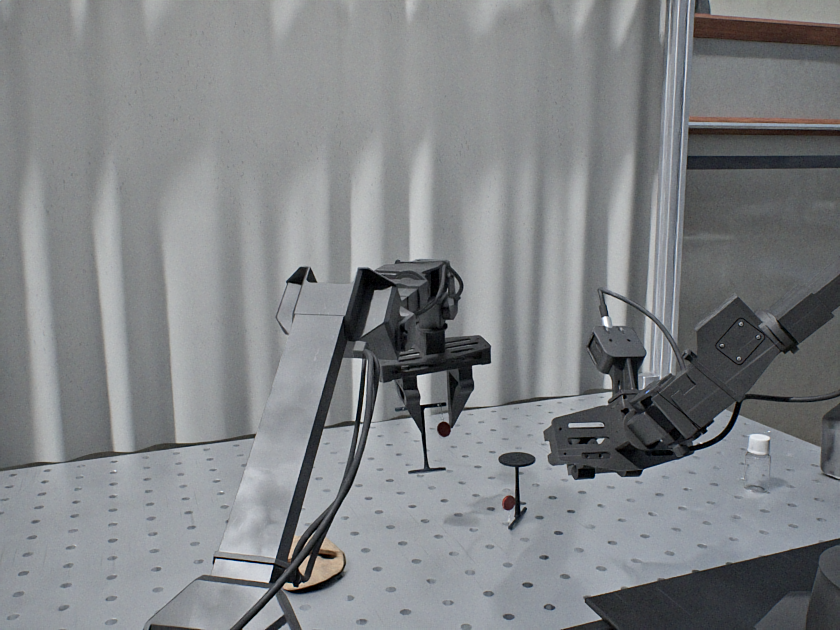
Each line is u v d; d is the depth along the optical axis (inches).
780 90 74.41
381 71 54.45
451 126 57.38
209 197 51.90
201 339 53.46
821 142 77.30
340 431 56.57
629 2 60.84
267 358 55.50
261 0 51.34
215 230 52.41
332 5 52.72
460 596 34.74
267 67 52.26
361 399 29.05
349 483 19.31
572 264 62.98
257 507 20.37
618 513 42.82
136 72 49.58
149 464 50.64
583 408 61.31
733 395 25.54
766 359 25.17
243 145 52.31
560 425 29.90
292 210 54.40
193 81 50.39
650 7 61.64
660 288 64.95
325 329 23.50
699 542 39.45
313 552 21.66
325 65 53.10
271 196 53.79
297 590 35.00
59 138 48.49
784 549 38.65
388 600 34.48
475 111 58.03
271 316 55.12
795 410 87.38
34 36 46.86
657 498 44.69
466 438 54.84
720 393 25.69
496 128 58.57
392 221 56.83
